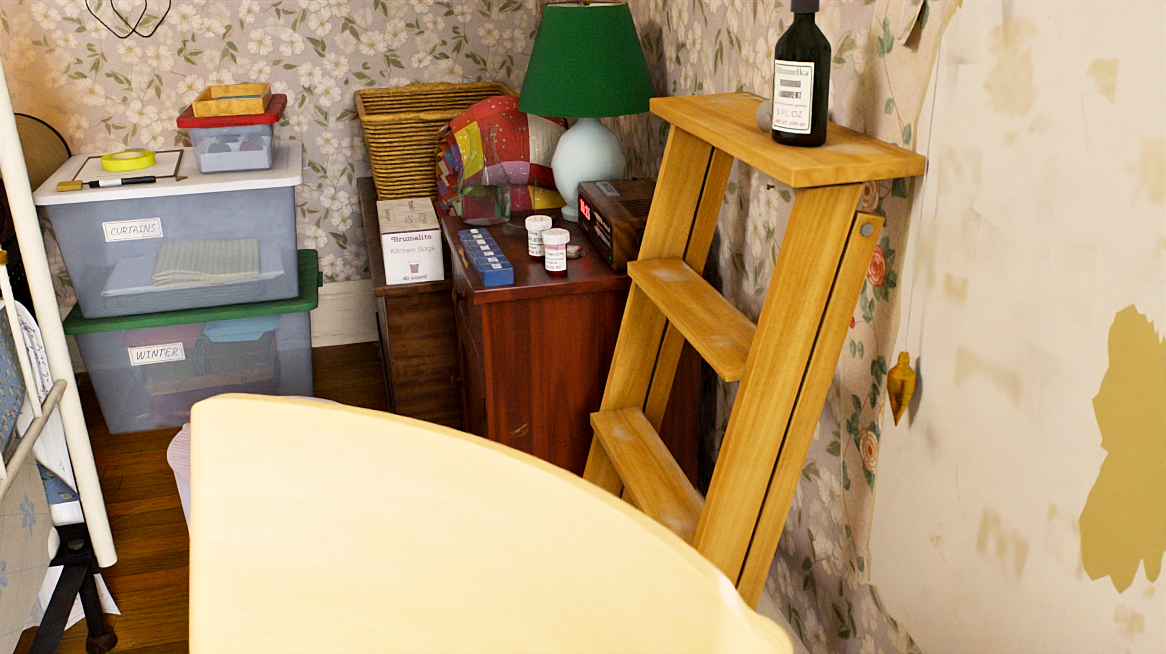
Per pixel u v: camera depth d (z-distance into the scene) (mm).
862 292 1109
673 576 485
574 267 1511
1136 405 726
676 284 1268
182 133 2608
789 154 980
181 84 2564
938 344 972
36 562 1476
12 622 1358
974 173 887
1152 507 721
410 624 636
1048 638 853
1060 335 799
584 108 1595
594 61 1590
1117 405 745
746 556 1110
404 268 1868
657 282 1278
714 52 1465
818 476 1271
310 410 643
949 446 972
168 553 1923
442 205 2147
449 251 2038
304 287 2448
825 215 971
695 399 1592
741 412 1032
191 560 678
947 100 914
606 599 530
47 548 1539
